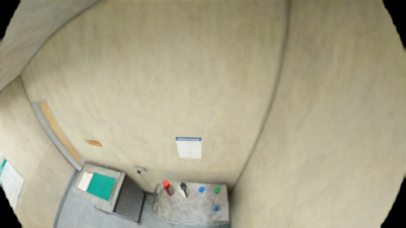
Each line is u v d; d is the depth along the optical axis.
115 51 0.590
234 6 0.466
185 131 0.950
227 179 1.453
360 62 0.141
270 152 0.767
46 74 0.583
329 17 0.205
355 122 0.186
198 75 0.695
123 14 0.466
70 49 0.520
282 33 0.520
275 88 0.724
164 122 0.902
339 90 0.254
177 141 1.019
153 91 0.755
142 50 0.602
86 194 0.936
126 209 1.164
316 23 0.285
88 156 1.367
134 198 1.429
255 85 0.720
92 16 0.428
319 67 0.341
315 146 0.373
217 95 0.768
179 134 0.971
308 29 0.345
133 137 1.016
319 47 0.315
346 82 0.217
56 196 1.023
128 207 1.221
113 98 0.782
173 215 1.041
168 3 0.459
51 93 0.720
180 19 0.514
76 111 0.860
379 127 0.086
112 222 1.308
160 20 0.512
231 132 0.951
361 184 0.108
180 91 0.755
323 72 0.323
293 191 0.453
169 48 0.604
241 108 0.820
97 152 1.249
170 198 1.207
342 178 0.198
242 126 0.914
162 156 1.163
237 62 0.644
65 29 0.414
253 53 0.607
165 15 0.498
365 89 0.140
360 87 0.159
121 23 0.496
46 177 0.943
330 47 0.257
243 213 1.084
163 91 0.755
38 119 0.999
